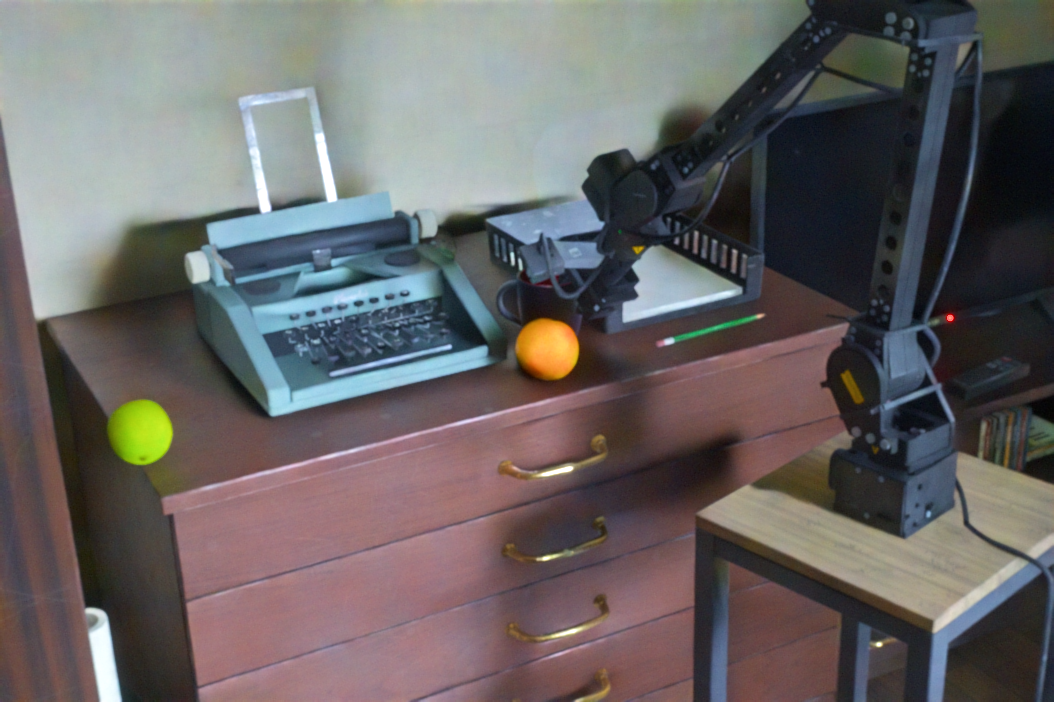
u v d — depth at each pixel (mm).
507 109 2321
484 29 2257
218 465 1644
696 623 1649
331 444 1683
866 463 1550
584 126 2396
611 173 1802
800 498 1621
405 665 1821
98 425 1924
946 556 1503
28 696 564
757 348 1900
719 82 2490
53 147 2016
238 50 2091
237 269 1902
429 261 1944
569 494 1852
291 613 1718
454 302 1909
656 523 1935
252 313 1815
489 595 1846
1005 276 2634
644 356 1881
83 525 2221
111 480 1923
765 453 1985
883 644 2442
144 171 2086
